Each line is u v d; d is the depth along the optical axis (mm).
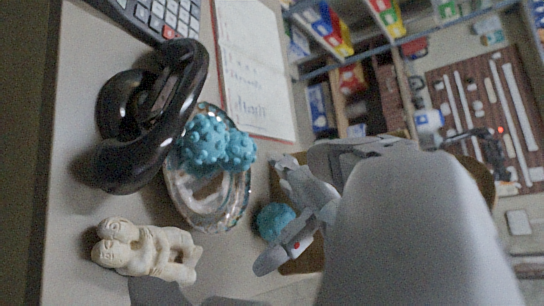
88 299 311
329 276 72
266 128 625
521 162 2416
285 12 1943
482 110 2613
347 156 150
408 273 63
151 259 340
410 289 60
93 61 372
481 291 58
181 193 424
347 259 71
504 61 2585
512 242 2395
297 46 2364
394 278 63
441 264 62
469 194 78
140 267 322
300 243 396
